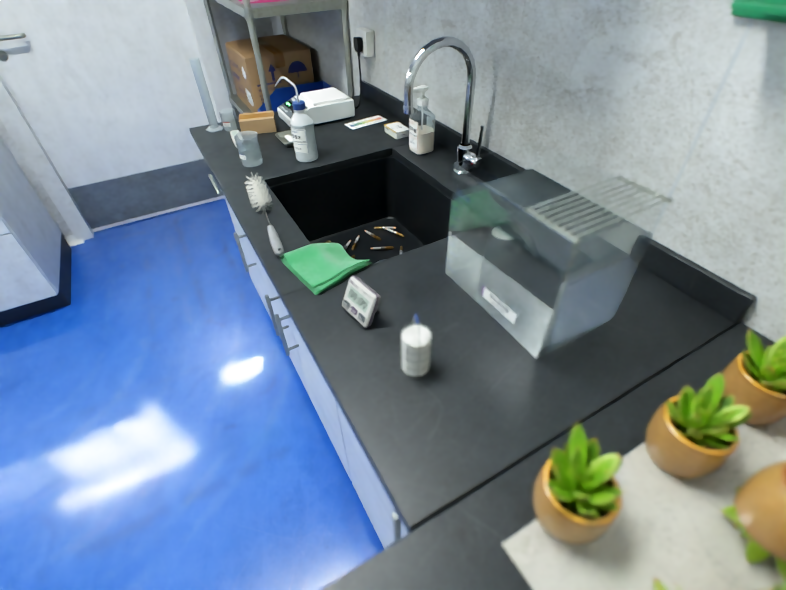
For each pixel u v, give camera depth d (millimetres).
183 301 2108
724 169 724
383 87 1643
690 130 749
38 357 1854
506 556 504
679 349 736
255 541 1293
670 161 797
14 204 1898
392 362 725
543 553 504
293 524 1328
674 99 754
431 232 1340
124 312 2057
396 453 603
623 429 625
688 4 687
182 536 1307
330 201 1388
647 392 672
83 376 1772
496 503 550
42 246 2032
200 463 1481
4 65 1973
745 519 470
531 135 1073
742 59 651
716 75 687
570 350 738
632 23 772
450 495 558
